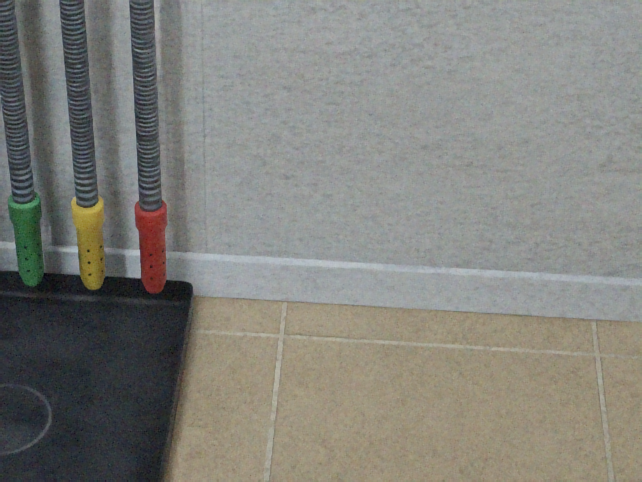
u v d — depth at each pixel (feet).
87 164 5.236
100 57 5.199
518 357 5.606
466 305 5.748
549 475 5.197
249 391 5.442
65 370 5.481
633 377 5.548
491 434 5.325
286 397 5.425
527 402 5.442
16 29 4.954
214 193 5.528
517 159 5.369
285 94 5.252
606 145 5.313
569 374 5.550
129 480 5.116
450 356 5.600
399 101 5.246
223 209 5.571
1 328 5.629
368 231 5.599
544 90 5.189
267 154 5.410
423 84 5.199
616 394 5.483
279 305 5.773
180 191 5.530
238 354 5.575
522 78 5.164
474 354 5.611
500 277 5.657
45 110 5.344
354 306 5.781
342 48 5.128
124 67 5.218
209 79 5.230
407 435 5.310
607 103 5.208
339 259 5.687
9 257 5.718
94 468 5.150
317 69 5.184
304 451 5.243
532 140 5.316
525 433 5.333
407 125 5.304
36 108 5.341
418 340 5.657
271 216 5.579
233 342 5.620
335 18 5.059
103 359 5.527
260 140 5.375
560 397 5.465
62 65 5.226
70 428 5.279
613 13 4.995
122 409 5.351
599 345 5.666
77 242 5.467
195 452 5.225
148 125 5.121
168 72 5.222
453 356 5.600
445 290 5.709
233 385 5.461
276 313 5.740
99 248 5.470
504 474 5.194
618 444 5.308
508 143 5.329
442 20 5.043
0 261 5.733
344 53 5.139
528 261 5.646
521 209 5.502
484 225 5.554
